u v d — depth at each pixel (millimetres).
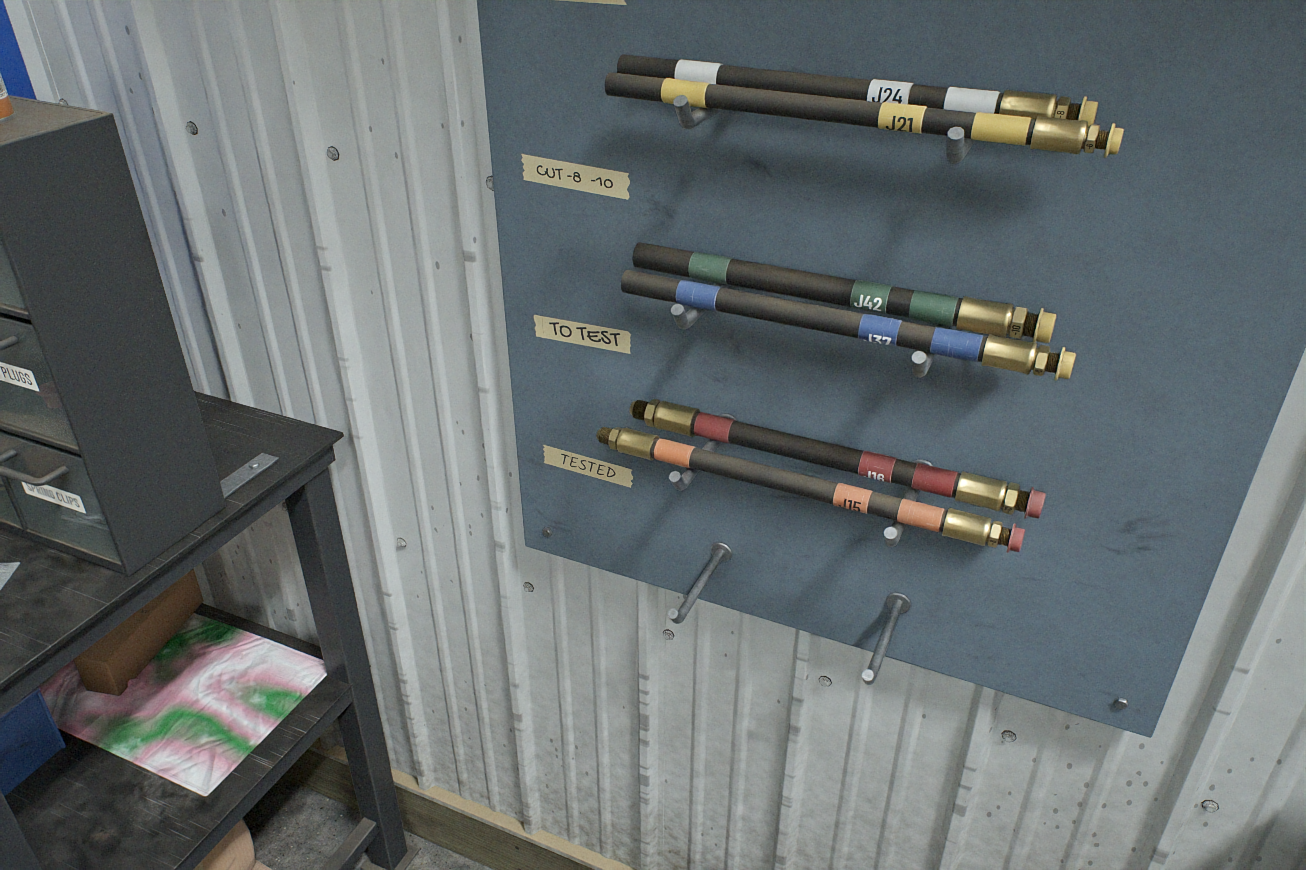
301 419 1526
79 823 1422
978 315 901
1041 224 894
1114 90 819
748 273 979
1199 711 1119
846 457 1039
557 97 1031
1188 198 836
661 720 1521
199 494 1239
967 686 1242
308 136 1230
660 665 1460
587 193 1073
